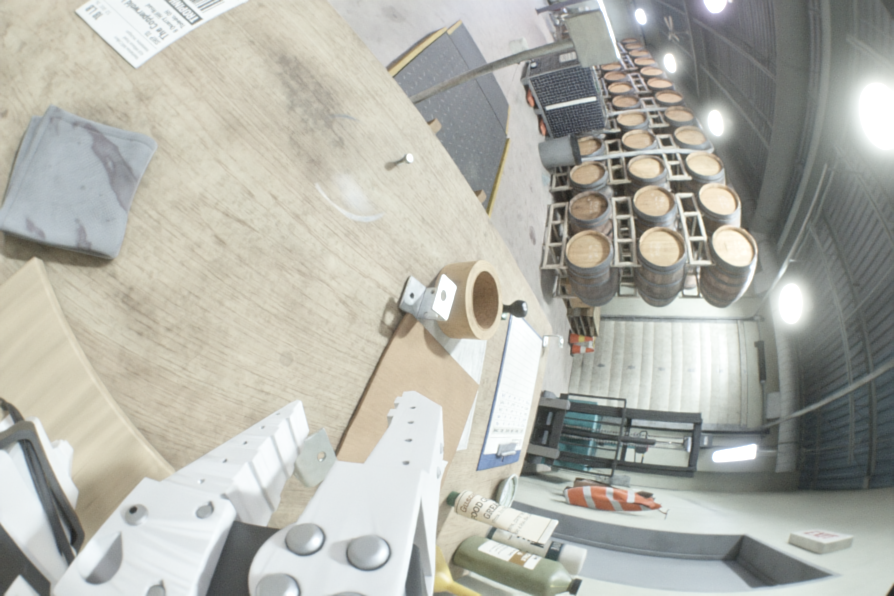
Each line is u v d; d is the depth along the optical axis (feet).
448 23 6.452
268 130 0.622
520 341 1.974
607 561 3.011
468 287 1.123
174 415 0.454
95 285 0.320
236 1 0.422
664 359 14.679
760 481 7.636
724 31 9.039
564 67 9.938
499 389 1.717
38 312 0.190
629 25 26.601
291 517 0.659
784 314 8.109
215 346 0.552
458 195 1.359
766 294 9.736
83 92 0.199
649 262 8.724
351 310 0.882
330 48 0.728
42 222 0.183
